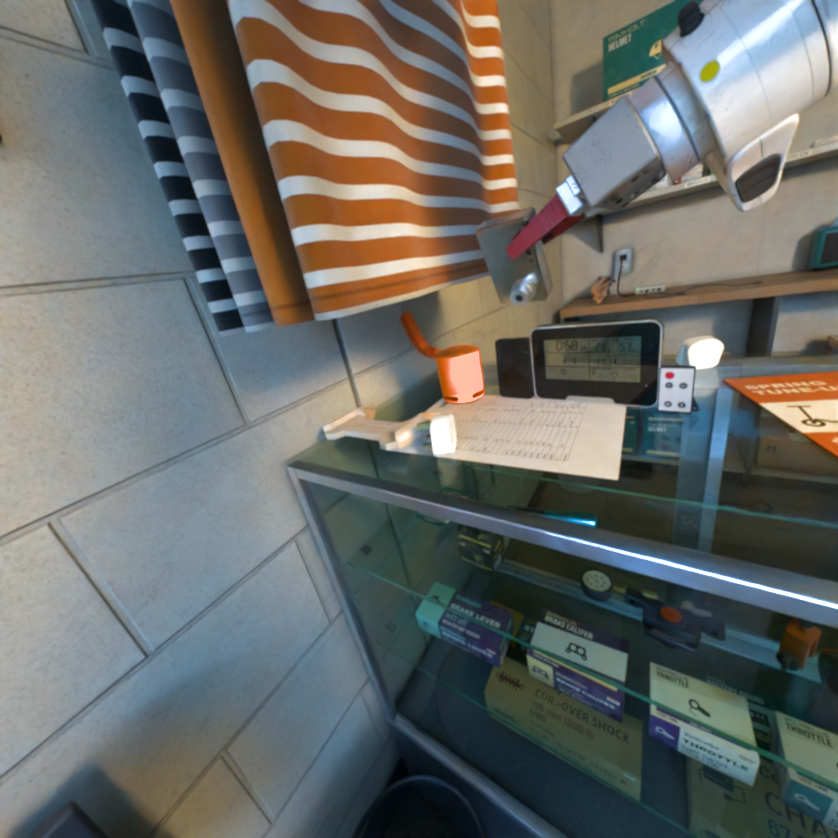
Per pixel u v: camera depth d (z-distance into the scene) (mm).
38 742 318
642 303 1455
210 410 429
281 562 522
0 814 301
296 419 532
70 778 338
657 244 1617
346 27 229
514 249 300
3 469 294
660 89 207
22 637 307
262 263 253
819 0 157
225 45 219
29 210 300
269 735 518
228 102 221
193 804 433
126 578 367
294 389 527
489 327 1121
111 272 346
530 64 1333
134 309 363
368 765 712
